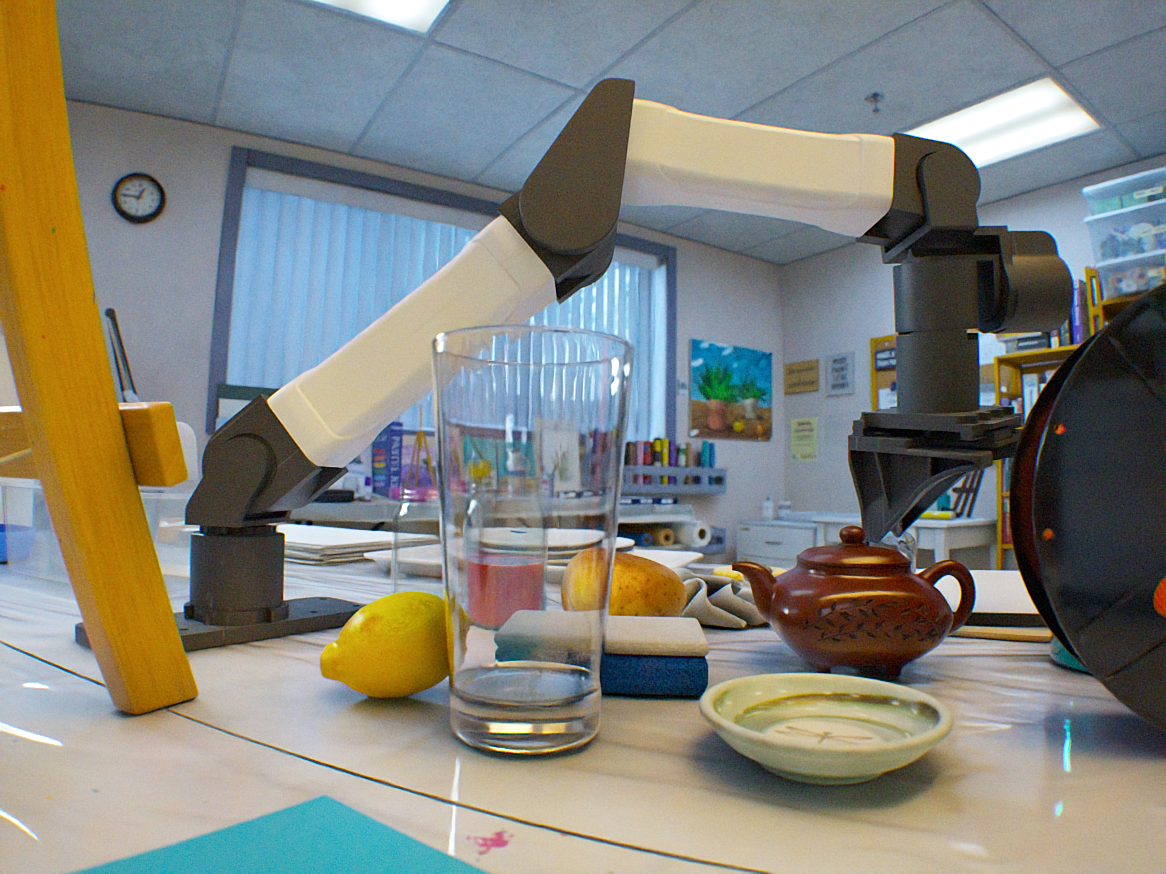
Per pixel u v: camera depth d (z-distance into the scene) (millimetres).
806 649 369
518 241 443
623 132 436
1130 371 246
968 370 450
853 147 452
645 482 3811
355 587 677
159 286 2670
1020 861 171
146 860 163
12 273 227
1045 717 290
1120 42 1991
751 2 2028
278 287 2982
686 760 263
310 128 2857
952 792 221
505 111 2742
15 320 231
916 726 256
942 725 228
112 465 269
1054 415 256
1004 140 2755
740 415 4324
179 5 1990
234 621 426
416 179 3298
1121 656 239
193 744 252
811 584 380
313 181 3033
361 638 318
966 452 430
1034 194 3212
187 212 2738
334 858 177
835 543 3689
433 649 322
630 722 309
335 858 178
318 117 2766
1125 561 242
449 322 449
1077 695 318
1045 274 444
